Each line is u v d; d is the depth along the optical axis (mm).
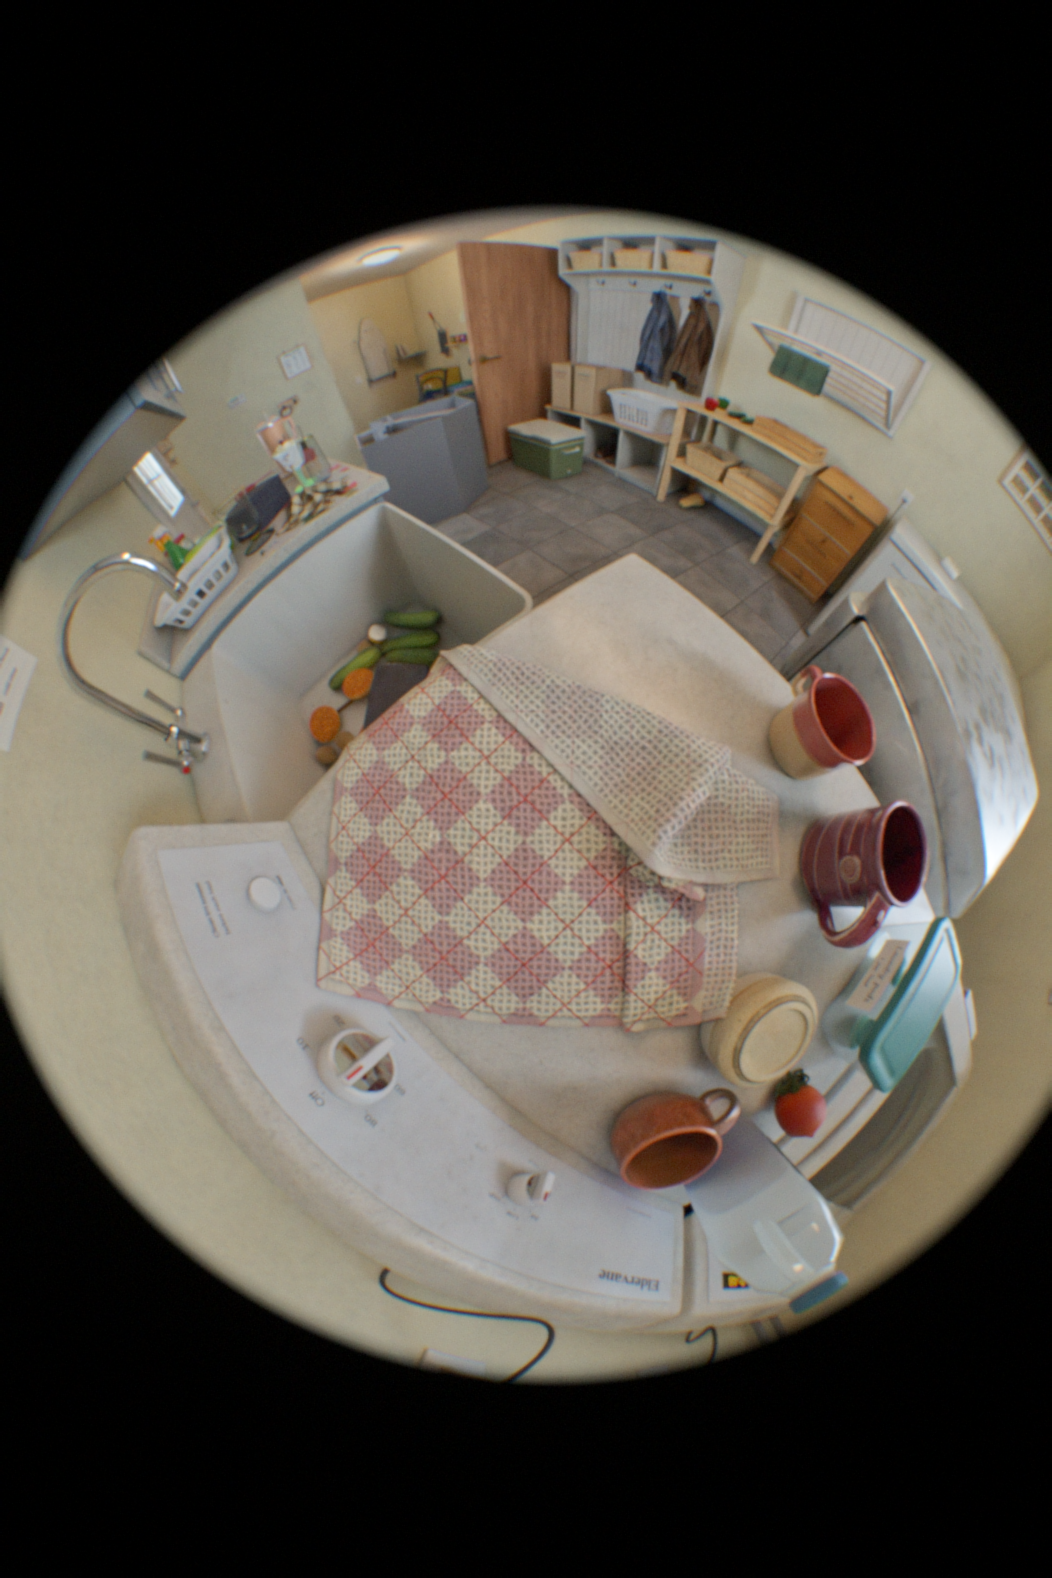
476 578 452
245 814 336
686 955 253
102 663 161
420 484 1294
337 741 638
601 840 280
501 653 324
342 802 289
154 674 313
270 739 496
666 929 258
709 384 803
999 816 218
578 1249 97
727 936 255
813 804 288
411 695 313
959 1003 196
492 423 1410
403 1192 97
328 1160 87
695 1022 232
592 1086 234
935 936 162
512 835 282
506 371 1020
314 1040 156
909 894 173
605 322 633
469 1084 224
